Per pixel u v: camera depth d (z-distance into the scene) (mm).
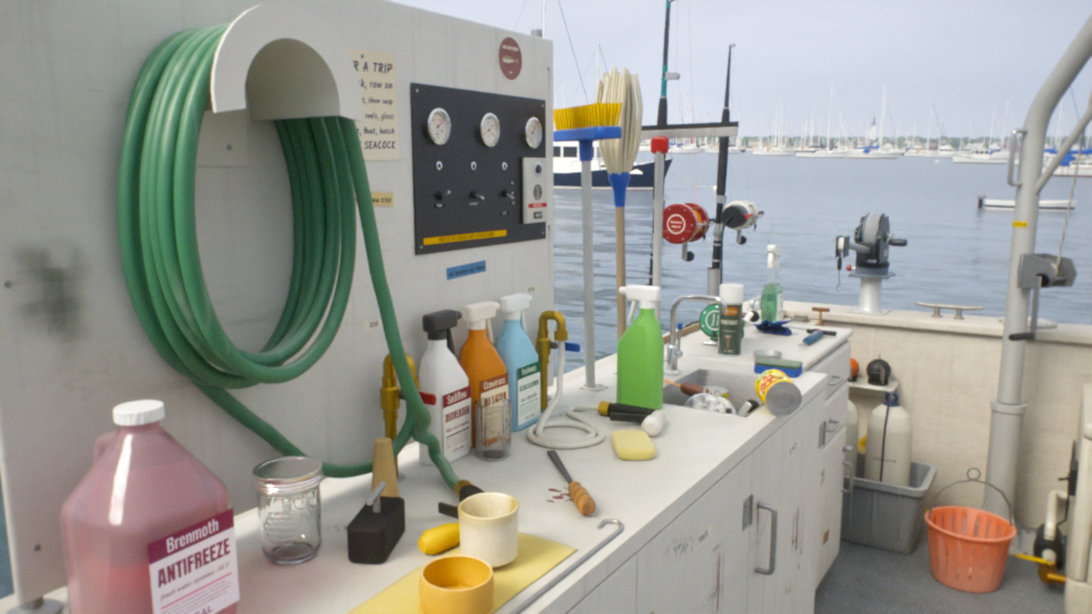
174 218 890
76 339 947
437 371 1410
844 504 3054
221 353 948
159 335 976
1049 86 2741
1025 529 3175
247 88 1107
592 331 1913
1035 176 2835
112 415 991
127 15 965
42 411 922
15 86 870
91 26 931
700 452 1505
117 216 975
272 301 1177
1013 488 3009
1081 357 3025
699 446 1538
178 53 943
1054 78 2722
